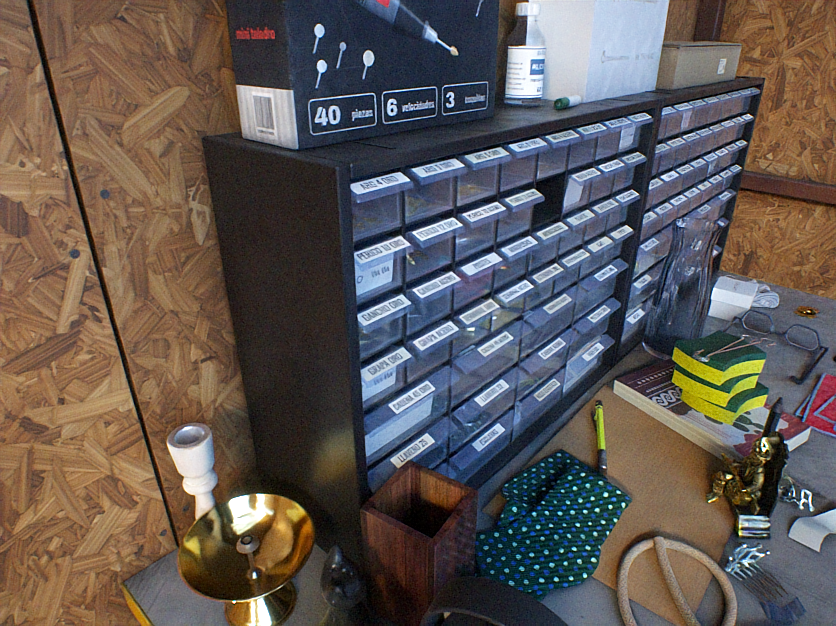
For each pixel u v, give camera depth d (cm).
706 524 55.7
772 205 115.4
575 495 58.2
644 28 66.1
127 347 44.3
